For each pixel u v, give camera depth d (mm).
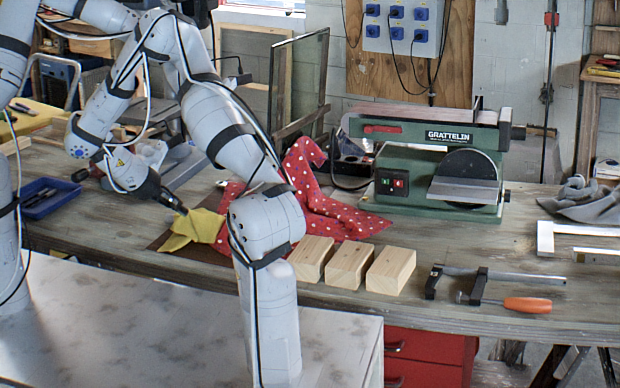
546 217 1539
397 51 3631
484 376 1606
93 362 891
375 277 1199
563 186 1612
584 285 1226
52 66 4221
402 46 3616
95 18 1212
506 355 1704
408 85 3800
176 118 1768
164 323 1028
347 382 917
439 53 3600
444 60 3695
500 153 1532
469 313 1138
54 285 1093
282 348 890
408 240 1420
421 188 1537
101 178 1577
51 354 891
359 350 1001
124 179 1234
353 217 1519
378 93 3882
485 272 1240
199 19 1817
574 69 3340
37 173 1628
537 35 3391
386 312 1178
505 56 3472
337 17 3939
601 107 3411
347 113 1599
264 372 894
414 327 1172
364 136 1589
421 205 1545
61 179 1609
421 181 1535
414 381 1319
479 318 1135
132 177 1241
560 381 1153
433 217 1532
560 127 3408
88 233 1338
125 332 985
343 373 938
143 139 1971
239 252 872
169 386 864
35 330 945
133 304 1073
